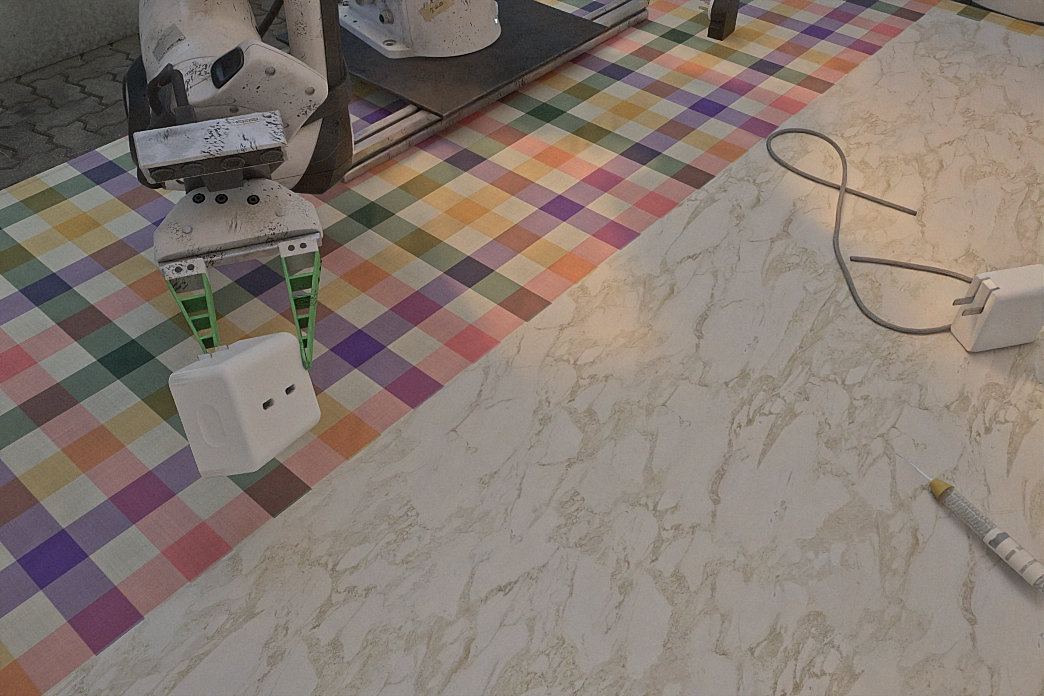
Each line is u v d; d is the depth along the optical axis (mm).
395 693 521
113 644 543
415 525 606
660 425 672
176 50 614
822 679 528
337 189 902
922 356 727
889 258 821
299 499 622
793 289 788
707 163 939
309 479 635
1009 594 569
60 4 2948
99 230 850
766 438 663
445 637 547
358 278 799
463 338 742
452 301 777
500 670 531
